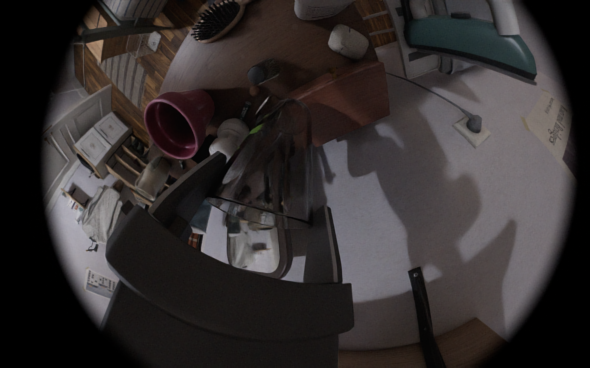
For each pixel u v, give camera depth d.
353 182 0.260
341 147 0.336
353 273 0.157
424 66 0.190
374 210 0.203
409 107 0.272
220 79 0.191
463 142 0.142
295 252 0.234
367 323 0.084
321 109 0.207
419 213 0.153
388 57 0.520
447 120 0.185
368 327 0.077
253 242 0.202
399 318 0.066
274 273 0.150
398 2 0.080
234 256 0.213
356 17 0.128
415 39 0.123
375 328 0.071
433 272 0.086
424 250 0.116
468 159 0.124
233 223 0.267
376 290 0.119
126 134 0.546
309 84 0.214
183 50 0.111
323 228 0.082
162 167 0.279
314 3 0.073
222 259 0.333
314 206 0.279
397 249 0.144
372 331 0.069
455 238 0.091
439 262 0.089
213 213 0.578
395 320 0.067
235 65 0.179
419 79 0.299
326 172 0.316
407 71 0.210
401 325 0.055
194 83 0.176
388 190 0.208
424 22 0.076
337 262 0.057
